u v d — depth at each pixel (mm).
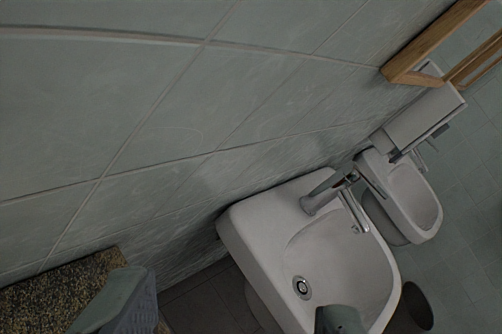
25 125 205
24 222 304
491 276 1915
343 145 1013
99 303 95
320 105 545
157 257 822
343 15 329
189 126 349
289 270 994
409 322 1861
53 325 409
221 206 753
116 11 176
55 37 165
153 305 117
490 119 1793
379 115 941
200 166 466
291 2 263
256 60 313
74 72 195
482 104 1801
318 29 326
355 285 1097
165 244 751
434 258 2073
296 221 876
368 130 1052
